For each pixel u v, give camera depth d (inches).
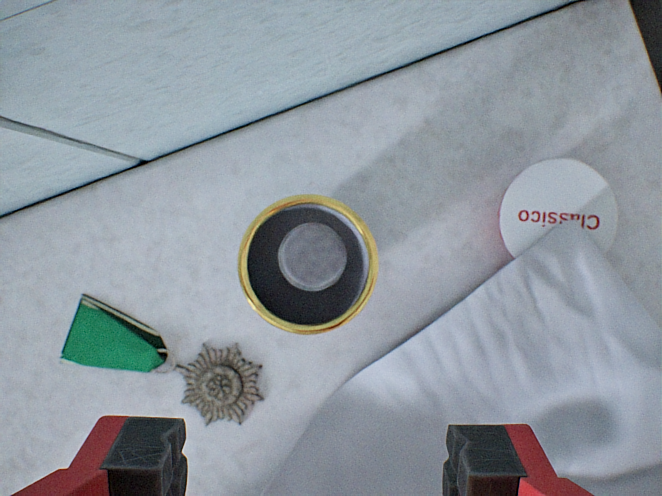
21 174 8.59
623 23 10.68
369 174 10.75
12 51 4.78
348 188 10.76
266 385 10.89
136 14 4.94
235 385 10.70
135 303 10.81
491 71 10.70
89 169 9.84
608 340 9.91
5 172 8.18
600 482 10.19
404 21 8.05
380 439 10.85
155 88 6.99
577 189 9.91
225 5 5.41
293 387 10.90
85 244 10.75
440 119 10.72
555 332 10.04
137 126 8.32
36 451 10.90
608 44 10.70
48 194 10.59
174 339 10.84
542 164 9.89
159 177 10.72
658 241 10.85
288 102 10.36
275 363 10.88
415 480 10.88
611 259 10.86
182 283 10.80
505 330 10.00
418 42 9.52
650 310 10.90
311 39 7.33
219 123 10.00
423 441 10.79
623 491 10.46
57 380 10.85
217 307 10.82
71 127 7.28
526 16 10.57
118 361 10.73
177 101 7.84
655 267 10.87
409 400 10.58
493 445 4.18
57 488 3.59
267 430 10.93
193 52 6.29
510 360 10.09
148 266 10.78
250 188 10.74
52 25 4.60
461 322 9.96
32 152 7.72
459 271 10.84
